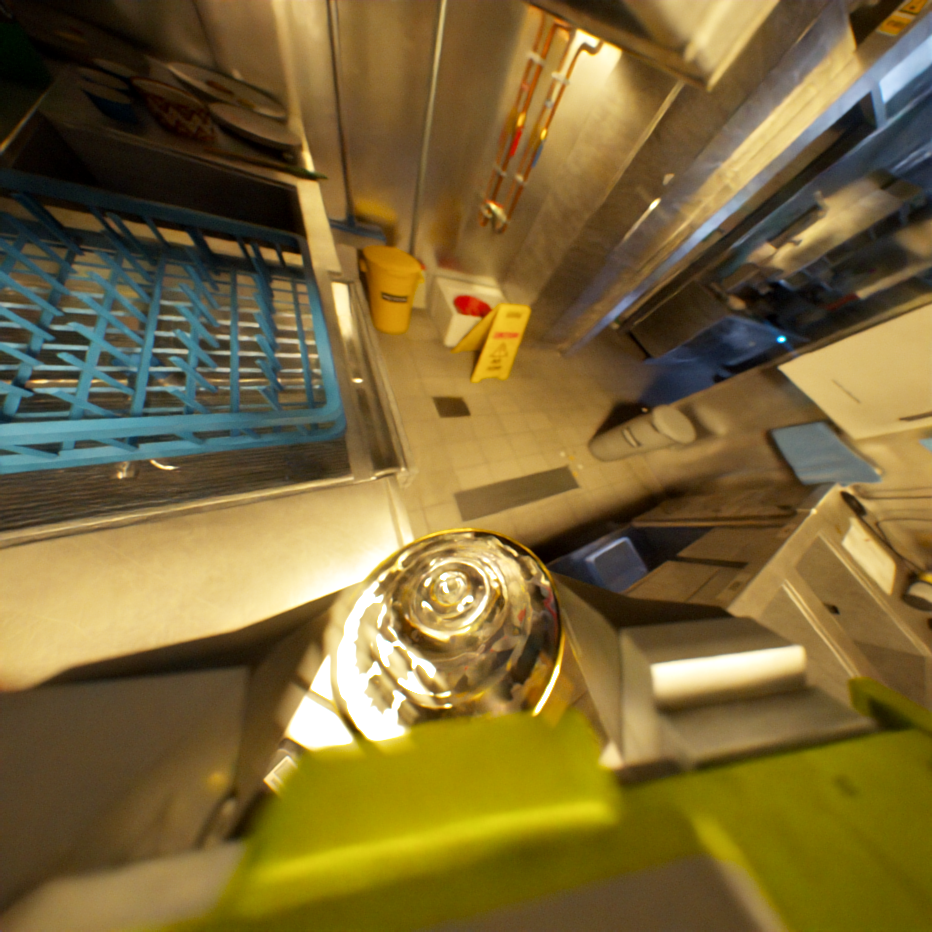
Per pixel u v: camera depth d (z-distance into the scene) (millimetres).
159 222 695
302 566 297
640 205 1216
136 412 300
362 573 315
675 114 919
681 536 1226
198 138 634
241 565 278
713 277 2488
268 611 268
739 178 1185
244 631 64
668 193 1195
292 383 528
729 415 1380
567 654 538
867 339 898
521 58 930
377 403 534
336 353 467
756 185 1186
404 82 913
